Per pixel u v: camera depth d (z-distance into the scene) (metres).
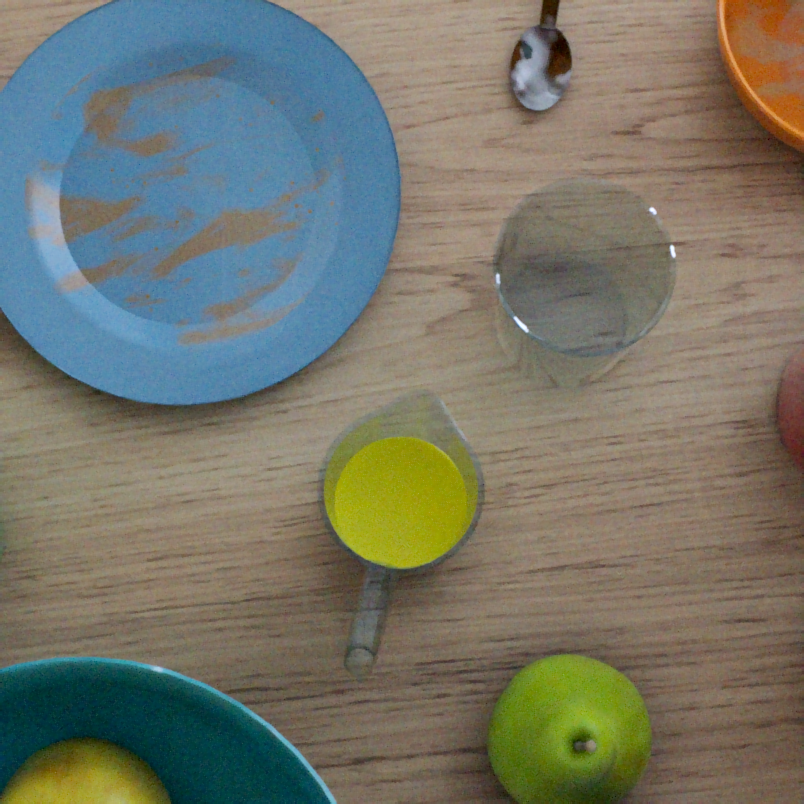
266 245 0.857
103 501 0.842
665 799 0.821
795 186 0.867
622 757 0.758
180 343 0.842
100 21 0.862
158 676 0.752
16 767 0.803
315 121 0.860
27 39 0.878
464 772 0.823
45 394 0.850
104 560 0.838
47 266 0.847
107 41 0.862
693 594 0.836
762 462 0.846
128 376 0.835
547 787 0.753
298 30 0.862
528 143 0.870
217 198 0.860
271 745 0.760
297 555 0.838
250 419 0.848
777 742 0.825
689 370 0.853
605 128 0.872
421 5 0.881
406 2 0.881
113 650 0.831
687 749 0.825
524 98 0.868
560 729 0.732
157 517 0.841
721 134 0.871
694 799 0.821
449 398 0.850
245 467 0.845
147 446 0.846
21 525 0.840
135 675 0.760
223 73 0.868
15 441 0.846
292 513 0.841
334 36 0.879
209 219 0.859
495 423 0.848
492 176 0.868
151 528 0.840
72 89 0.859
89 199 0.860
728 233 0.863
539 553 0.839
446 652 0.831
